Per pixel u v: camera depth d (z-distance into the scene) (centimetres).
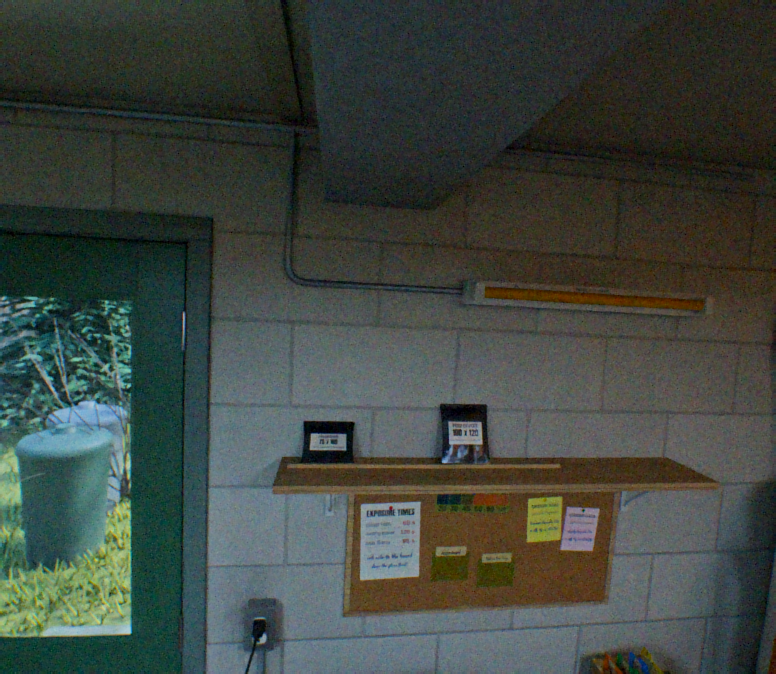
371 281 104.8
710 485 101.9
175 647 106.0
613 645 121.8
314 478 93.4
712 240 115.5
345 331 104.9
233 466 104.1
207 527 104.5
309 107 94.0
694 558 122.9
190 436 101.1
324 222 102.2
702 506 121.8
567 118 92.4
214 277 100.1
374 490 91.4
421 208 102.9
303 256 102.3
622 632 121.8
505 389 111.3
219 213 99.1
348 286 102.3
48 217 93.3
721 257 116.3
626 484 99.0
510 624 117.0
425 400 108.9
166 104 95.5
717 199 114.8
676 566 122.3
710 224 115.1
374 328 105.8
